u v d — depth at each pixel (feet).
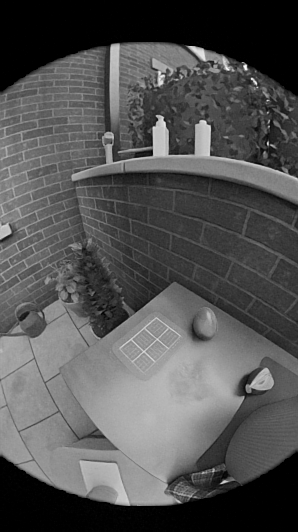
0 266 2.194
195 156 0.834
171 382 0.875
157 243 1.802
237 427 0.480
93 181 2.147
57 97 0.988
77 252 1.553
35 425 1.149
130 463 0.628
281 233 0.710
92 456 0.649
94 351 1.076
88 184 2.320
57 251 3.282
